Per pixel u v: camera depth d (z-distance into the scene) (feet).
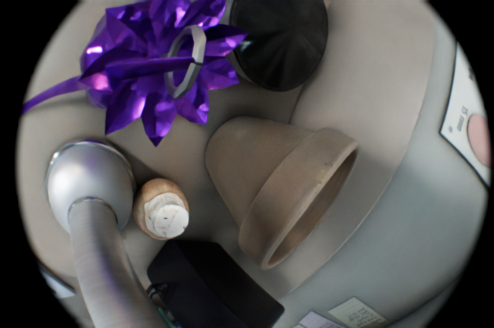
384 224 0.555
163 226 0.372
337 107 0.581
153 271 0.559
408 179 0.475
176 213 0.389
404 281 0.446
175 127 0.409
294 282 0.826
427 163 0.406
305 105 0.667
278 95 0.602
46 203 0.180
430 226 0.390
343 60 0.517
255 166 0.356
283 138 0.370
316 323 0.810
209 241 0.827
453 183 0.312
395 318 0.419
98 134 0.264
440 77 0.286
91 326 0.388
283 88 0.480
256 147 0.380
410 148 0.457
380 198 0.568
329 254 0.673
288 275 0.849
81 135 0.229
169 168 0.458
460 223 0.265
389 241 0.534
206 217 0.700
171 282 0.512
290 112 0.707
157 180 0.410
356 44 0.460
